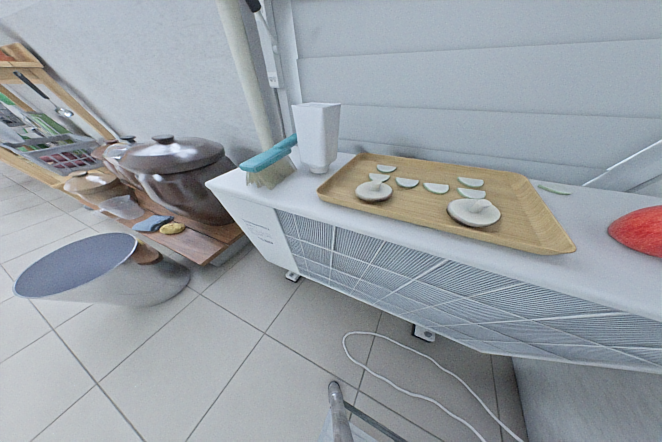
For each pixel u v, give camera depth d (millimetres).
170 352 495
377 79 379
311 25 355
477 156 411
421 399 417
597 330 205
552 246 190
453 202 236
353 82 402
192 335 527
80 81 785
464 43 296
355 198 275
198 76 506
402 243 216
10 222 959
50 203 1105
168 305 597
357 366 466
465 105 356
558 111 312
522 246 183
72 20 537
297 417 397
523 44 273
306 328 538
